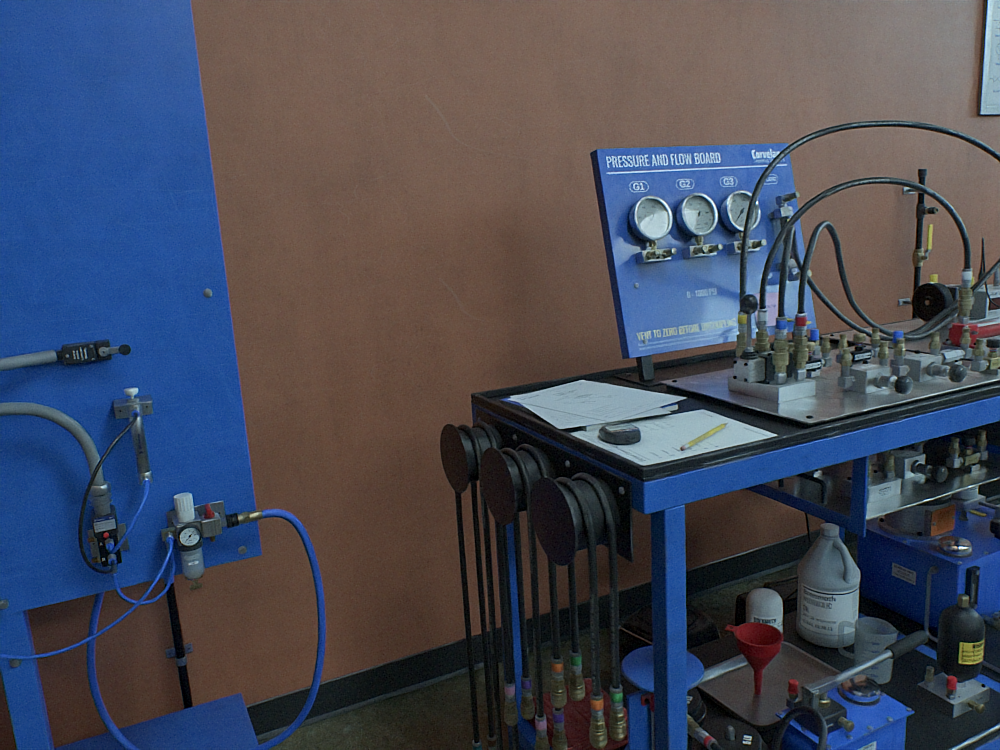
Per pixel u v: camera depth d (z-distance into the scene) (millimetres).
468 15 2041
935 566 2050
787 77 2525
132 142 1358
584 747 1694
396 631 2239
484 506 1544
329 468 2076
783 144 1935
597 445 1333
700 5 2341
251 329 1933
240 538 1549
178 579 1954
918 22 2735
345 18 1911
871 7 2631
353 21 1920
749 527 2775
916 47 2750
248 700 2082
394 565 2203
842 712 1585
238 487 1531
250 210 1888
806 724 1595
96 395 1397
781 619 2076
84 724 1913
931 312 2109
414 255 2083
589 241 2306
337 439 2073
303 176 1928
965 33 2844
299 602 2100
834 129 1642
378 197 2016
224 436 1504
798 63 2536
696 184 1818
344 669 2188
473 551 2306
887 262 2860
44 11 1274
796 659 2012
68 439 1389
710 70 2393
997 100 2966
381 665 2232
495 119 2119
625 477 1210
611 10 2217
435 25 2008
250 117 1854
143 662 1949
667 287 1768
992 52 2912
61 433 1383
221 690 2046
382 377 2099
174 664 1983
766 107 2508
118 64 1330
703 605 2648
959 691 1801
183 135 1391
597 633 1230
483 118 2104
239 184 1868
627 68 2269
